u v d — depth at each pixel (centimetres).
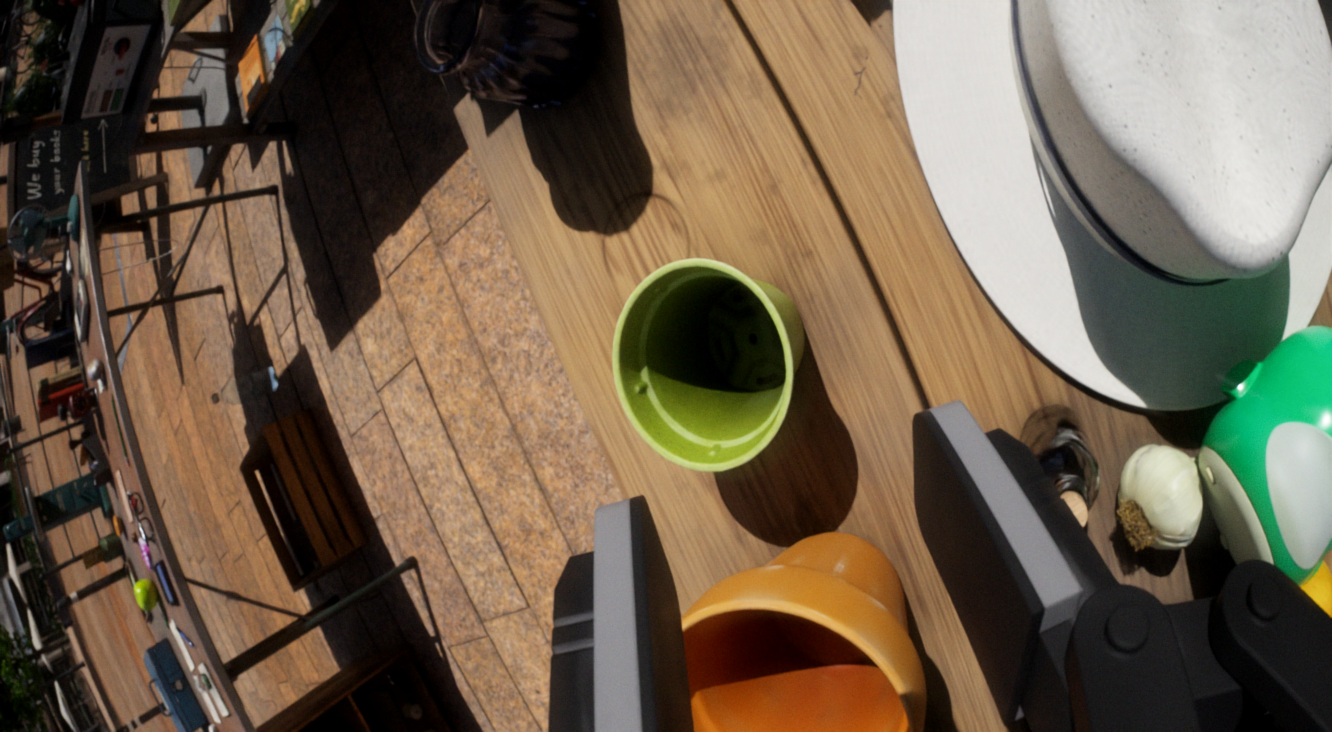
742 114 36.1
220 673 115.4
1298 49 12.5
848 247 35.3
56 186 174.7
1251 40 14.4
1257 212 16.2
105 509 139.3
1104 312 29.3
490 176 44.9
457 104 44.9
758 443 31.1
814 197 35.5
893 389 36.0
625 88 38.9
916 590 37.9
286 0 134.4
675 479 43.7
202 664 116.8
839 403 37.6
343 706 170.0
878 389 36.4
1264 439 19.6
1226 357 25.9
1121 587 5.4
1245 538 21.0
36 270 290.5
